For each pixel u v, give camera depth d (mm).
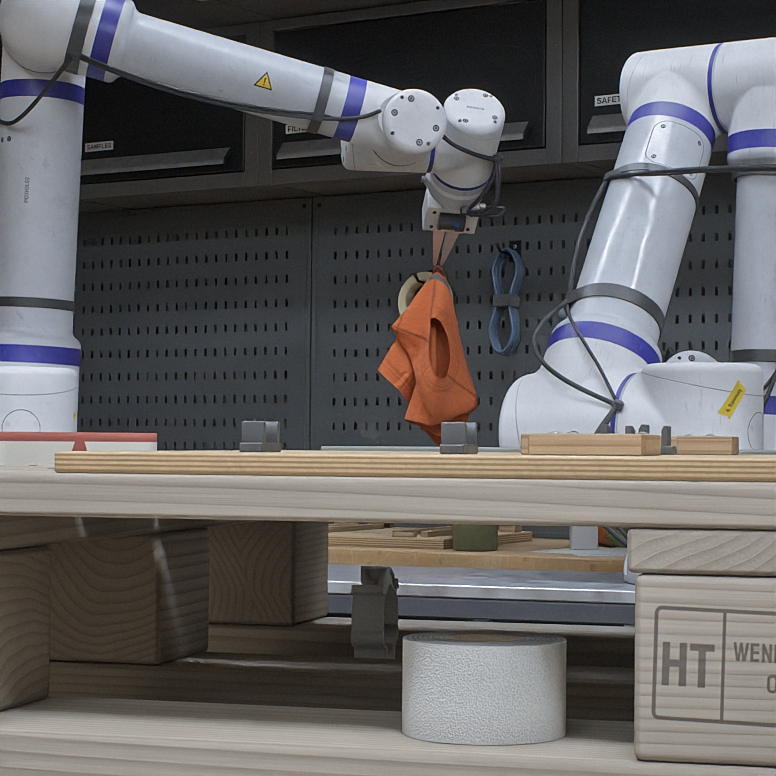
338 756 975
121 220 4312
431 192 3227
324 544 1694
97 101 4108
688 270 3618
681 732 933
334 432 4008
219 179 3937
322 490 982
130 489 1008
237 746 990
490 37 3628
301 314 4059
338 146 3764
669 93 2851
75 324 4371
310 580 1655
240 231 4145
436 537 3403
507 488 957
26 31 2859
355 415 3983
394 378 3390
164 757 999
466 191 3182
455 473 1014
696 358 2852
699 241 3609
